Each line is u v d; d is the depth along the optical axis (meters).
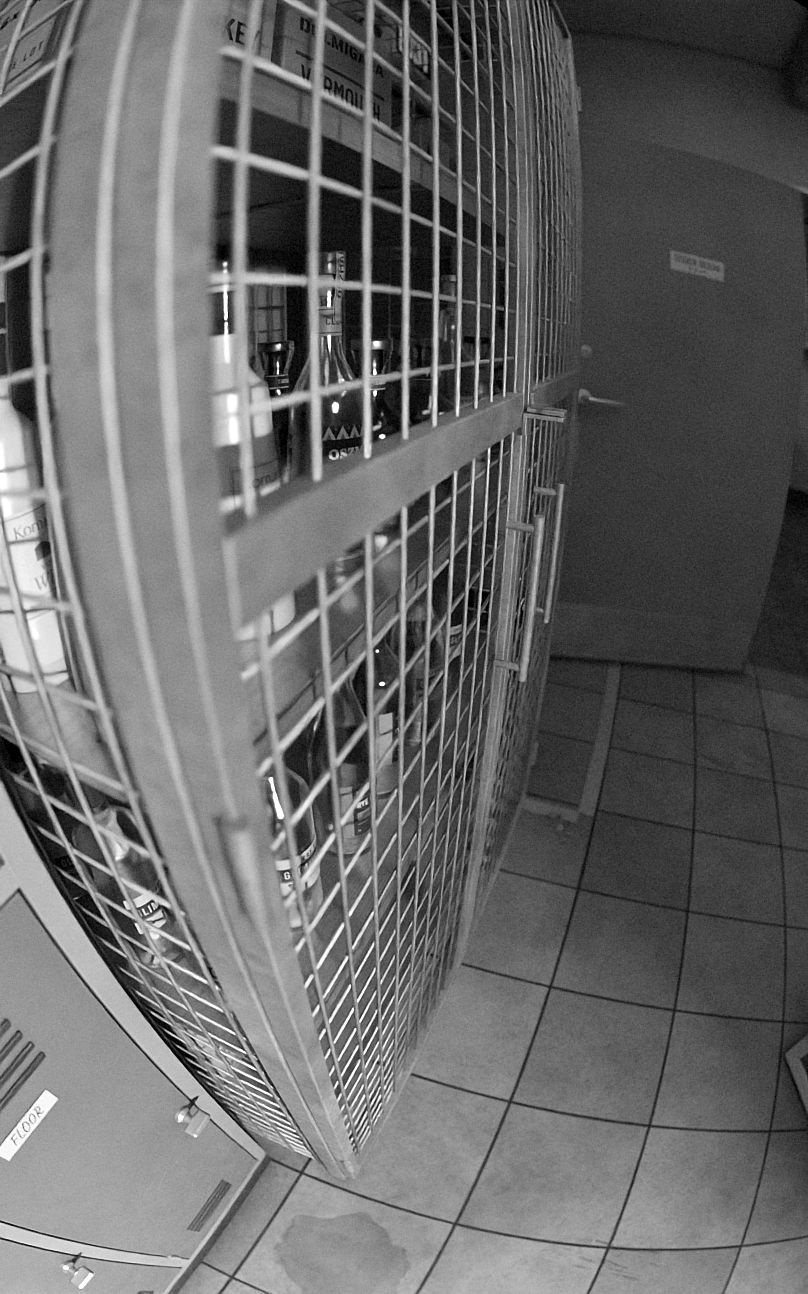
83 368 0.149
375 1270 0.592
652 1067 0.945
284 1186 0.752
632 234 1.466
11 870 0.284
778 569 3.271
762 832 1.494
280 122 0.278
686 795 1.657
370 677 0.357
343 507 0.262
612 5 0.842
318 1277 0.570
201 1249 0.565
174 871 0.271
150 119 0.101
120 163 0.111
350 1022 0.977
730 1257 0.472
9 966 0.280
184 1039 0.525
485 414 0.447
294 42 0.357
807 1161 0.617
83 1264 0.284
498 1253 0.616
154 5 0.073
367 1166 0.803
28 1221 0.237
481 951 1.252
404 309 0.290
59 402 0.159
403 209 0.258
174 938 0.363
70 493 0.176
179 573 0.175
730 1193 0.622
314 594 0.549
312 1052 0.373
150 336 0.139
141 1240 0.396
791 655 2.362
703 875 1.390
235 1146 0.627
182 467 0.160
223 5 0.083
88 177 0.114
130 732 0.225
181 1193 0.489
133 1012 0.406
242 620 0.209
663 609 2.145
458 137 0.293
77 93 0.096
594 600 2.176
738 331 1.560
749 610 2.078
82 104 0.099
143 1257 0.394
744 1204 0.584
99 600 0.194
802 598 2.912
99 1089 0.360
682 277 1.509
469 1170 0.790
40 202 0.134
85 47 0.083
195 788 0.228
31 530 0.368
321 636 0.291
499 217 0.620
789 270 1.376
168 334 0.138
